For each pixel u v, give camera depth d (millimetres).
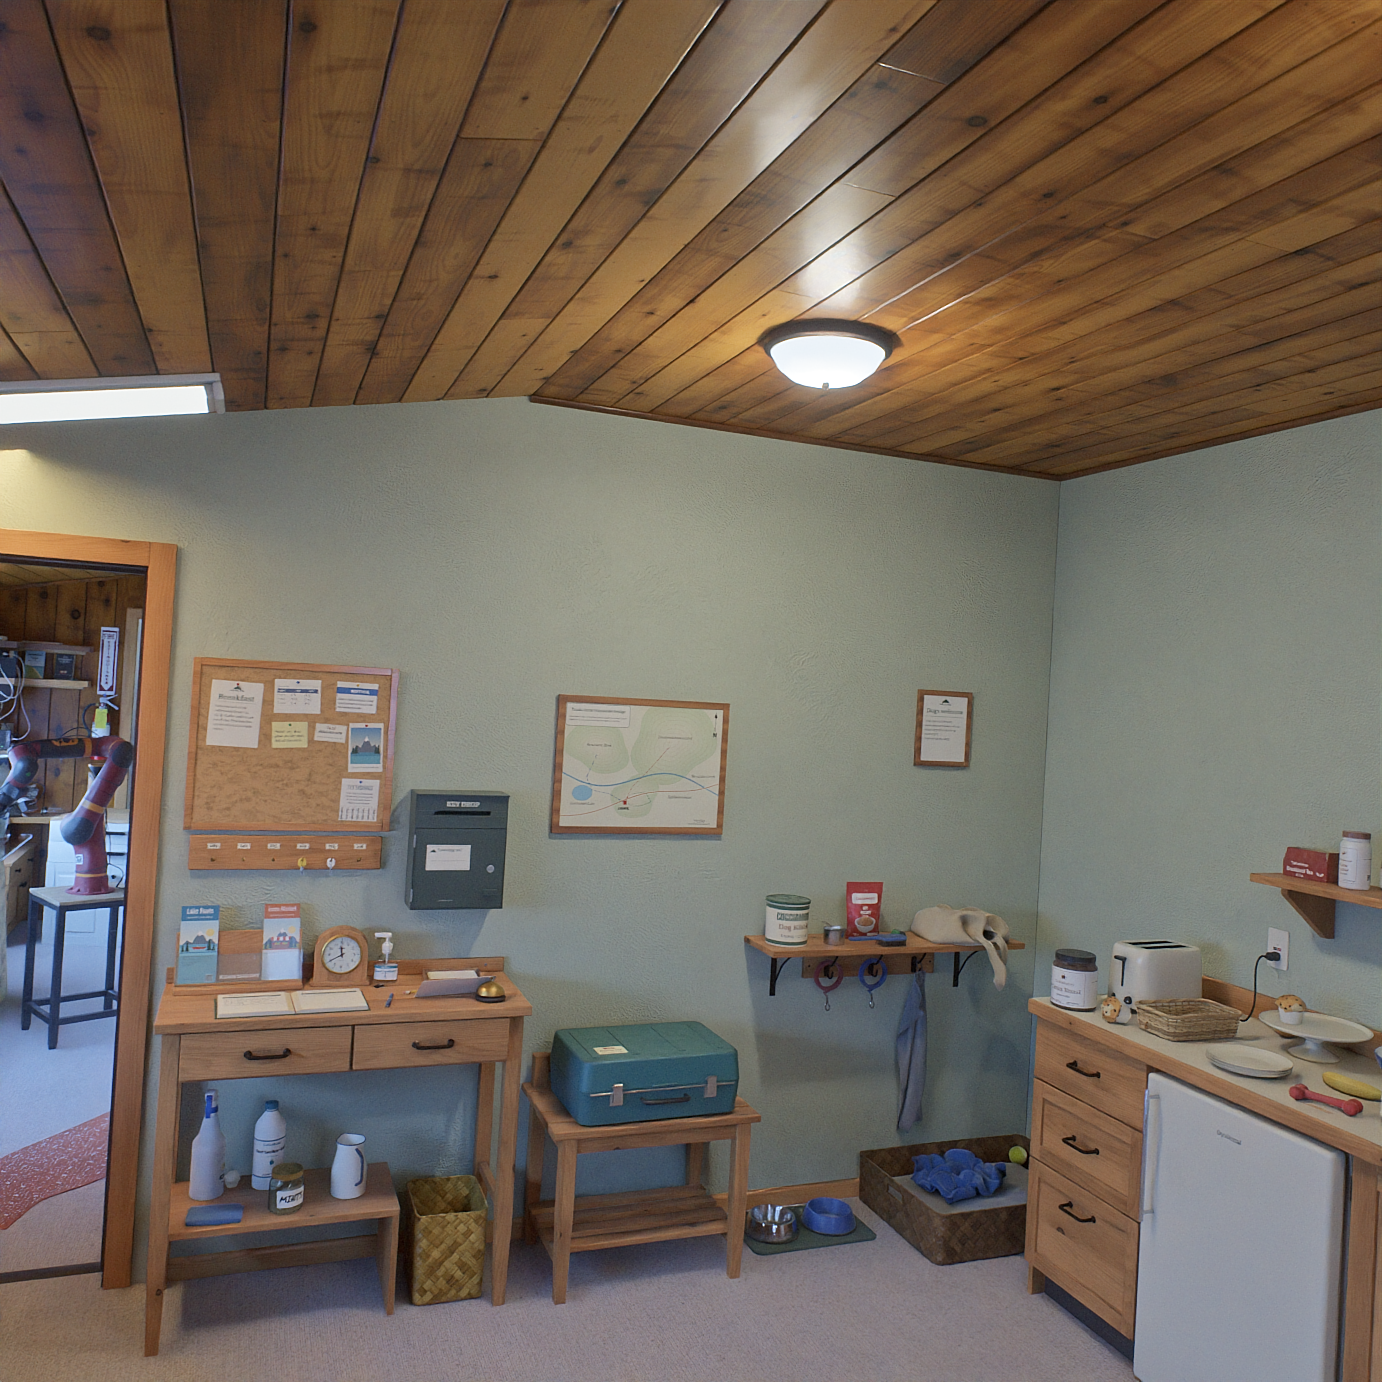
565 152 1796
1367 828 3099
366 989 3283
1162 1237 2915
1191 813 3676
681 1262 3517
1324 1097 2618
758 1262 3544
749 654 3903
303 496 3368
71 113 1475
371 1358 2931
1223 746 3573
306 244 2048
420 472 3492
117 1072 3183
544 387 3504
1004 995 4302
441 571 3518
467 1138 3562
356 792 3418
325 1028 3010
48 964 6505
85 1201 3690
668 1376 2927
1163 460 3881
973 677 4239
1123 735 3982
